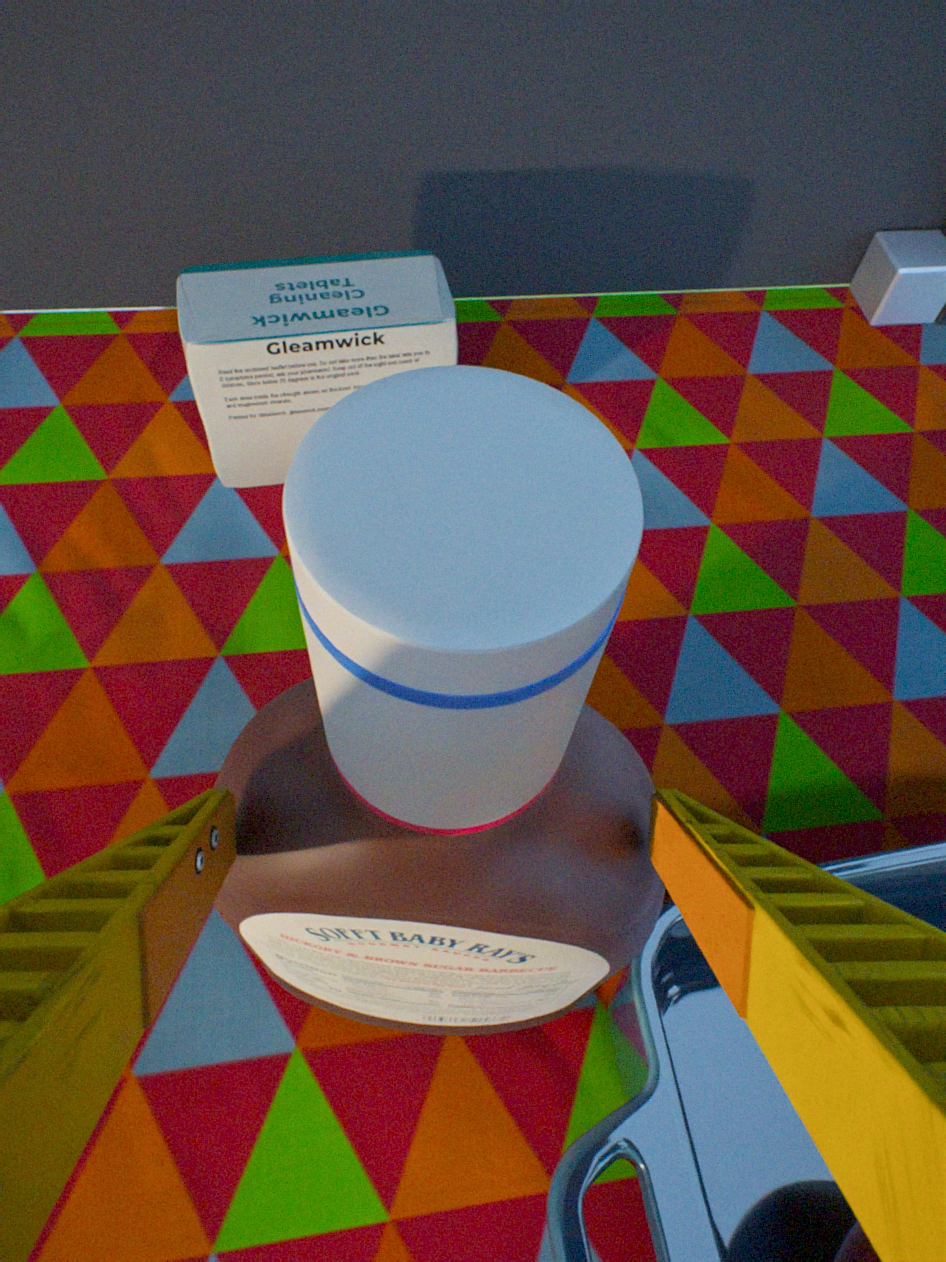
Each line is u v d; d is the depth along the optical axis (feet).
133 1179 0.851
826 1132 0.325
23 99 1.220
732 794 1.111
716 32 1.278
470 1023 0.849
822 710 1.187
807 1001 0.341
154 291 1.493
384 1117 0.893
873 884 0.836
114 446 1.346
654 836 0.558
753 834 0.485
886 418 1.507
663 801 0.550
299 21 1.188
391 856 0.487
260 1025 0.930
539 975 0.639
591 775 0.546
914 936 0.370
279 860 0.533
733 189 1.491
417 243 1.488
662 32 1.267
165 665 1.151
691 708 1.174
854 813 1.110
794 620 1.264
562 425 0.330
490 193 1.432
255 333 1.111
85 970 0.325
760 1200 0.849
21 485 1.293
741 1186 0.853
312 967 0.686
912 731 1.180
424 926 0.554
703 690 1.190
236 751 0.600
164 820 0.491
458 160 1.378
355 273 1.189
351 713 0.357
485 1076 0.920
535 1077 0.922
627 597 1.265
